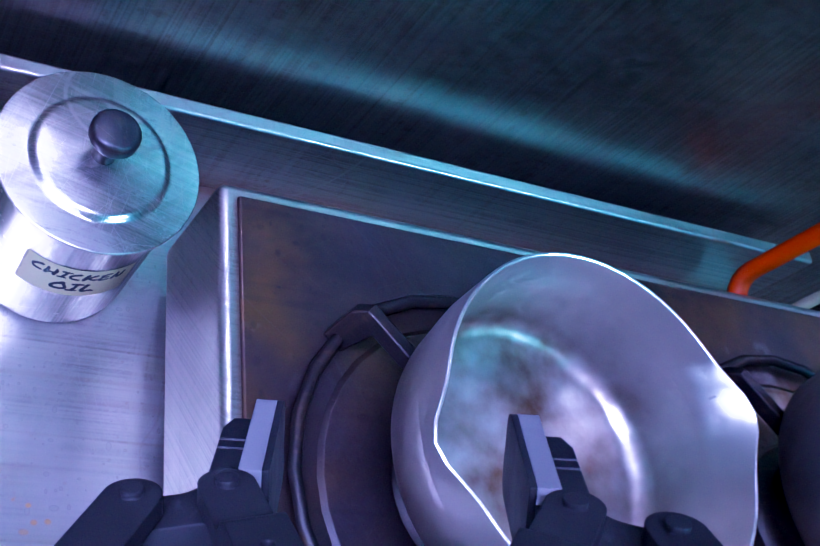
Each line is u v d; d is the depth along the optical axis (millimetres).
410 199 755
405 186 738
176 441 580
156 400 639
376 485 541
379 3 615
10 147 541
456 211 774
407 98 701
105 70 659
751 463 511
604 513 201
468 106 712
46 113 557
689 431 544
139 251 548
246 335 547
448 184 739
